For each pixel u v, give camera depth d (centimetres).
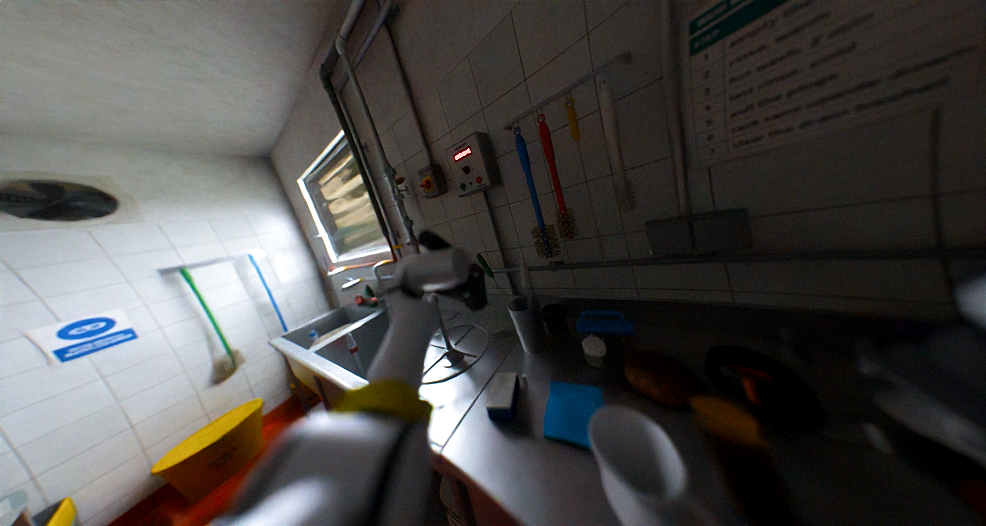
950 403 31.3
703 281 66.4
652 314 74.3
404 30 102.4
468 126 96.9
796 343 55.6
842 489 39.8
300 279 257.8
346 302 252.8
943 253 47.3
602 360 63.8
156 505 198.4
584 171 68.1
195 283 211.2
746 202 58.0
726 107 55.5
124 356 191.2
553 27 70.2
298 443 22.1
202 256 215.3
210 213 221.7
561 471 45.3
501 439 53.5
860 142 50.0
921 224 50.1
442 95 100.2
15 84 149.5
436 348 104.4
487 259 112.2
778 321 60.1
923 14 45.8
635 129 65.1
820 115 50.7
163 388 199.1
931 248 48.0
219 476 188.6
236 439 191.9
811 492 39.5
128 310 193.2
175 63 140.7
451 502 88.5
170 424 200.6
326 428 23.1
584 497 41.6
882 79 47.8
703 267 65.4
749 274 61.3
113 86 151.9
